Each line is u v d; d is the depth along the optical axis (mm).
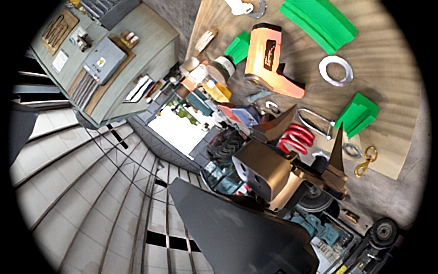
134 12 1727
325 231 2118
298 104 342
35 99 2067
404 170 602
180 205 71
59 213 1947
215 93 830
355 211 2363
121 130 9174
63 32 1204
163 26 2026
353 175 1590
